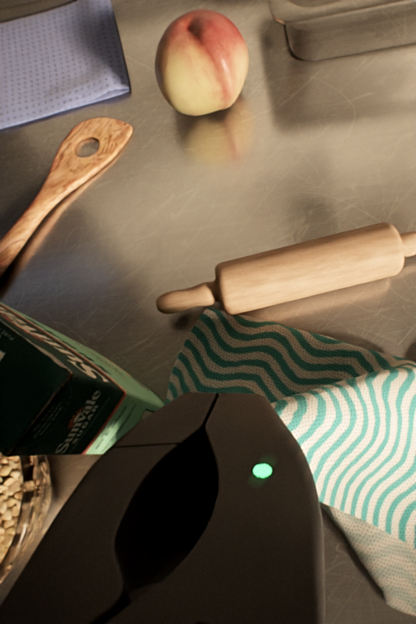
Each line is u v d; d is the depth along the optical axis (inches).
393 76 15.58
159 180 15.43
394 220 13.85
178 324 13.66
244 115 15.86
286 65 16.34
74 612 3.15
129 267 14.50
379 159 14.60
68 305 14.35
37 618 3.14
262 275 12.07
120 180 15.65
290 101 15.80
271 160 15.12
